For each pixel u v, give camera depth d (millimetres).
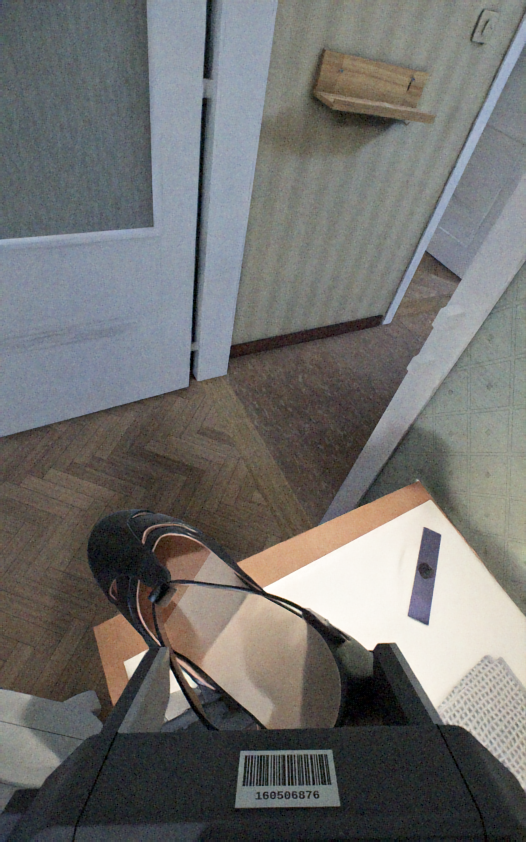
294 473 1693
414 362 697
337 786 89
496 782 91
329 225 1756
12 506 1400
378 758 96
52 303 1274
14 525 1362
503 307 594
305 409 1927
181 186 1214
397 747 98
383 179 1715
